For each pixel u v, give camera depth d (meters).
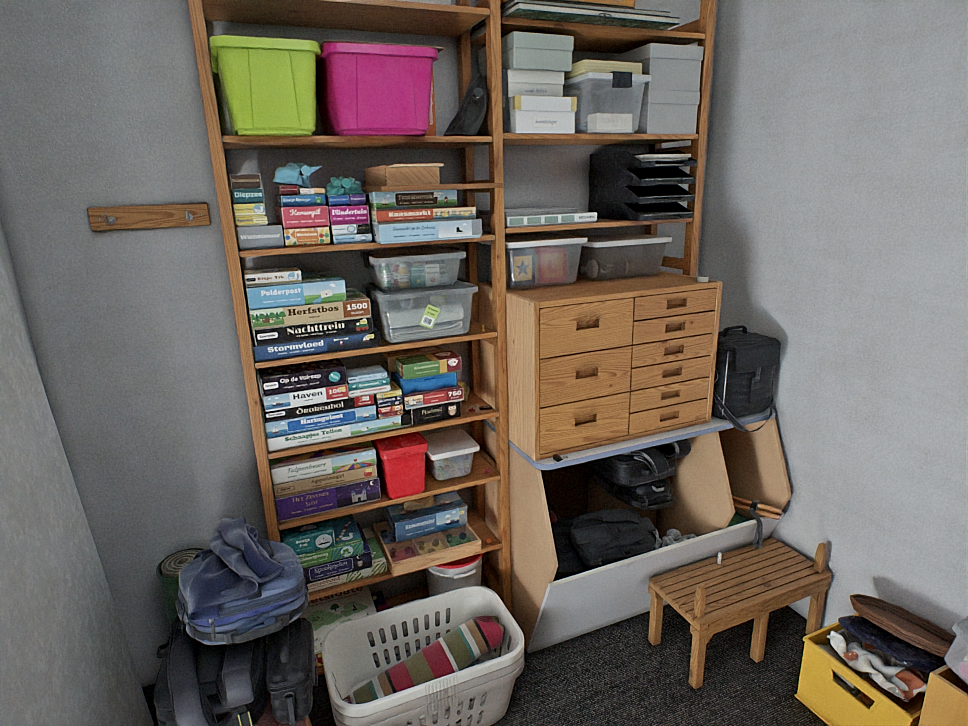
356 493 2.104
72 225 1.832
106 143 1.814
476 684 1.932
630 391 2.193
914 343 1.969
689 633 2.471
